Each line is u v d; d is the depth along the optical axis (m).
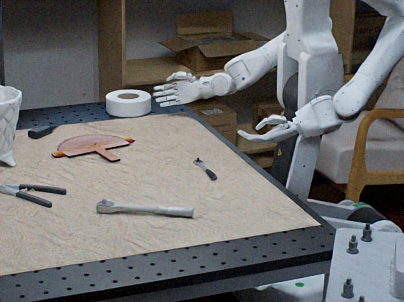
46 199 2.421
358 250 1.961
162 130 2.970
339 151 3.857
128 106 3.084
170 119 3.079
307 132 2.566
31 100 4.473
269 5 4.818
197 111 4.550
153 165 2.671
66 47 4.453
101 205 2.334
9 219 2.295
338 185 4.012
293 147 2.797
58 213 2.337
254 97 4.971
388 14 2.537
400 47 2.569
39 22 4.356
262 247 2.172
